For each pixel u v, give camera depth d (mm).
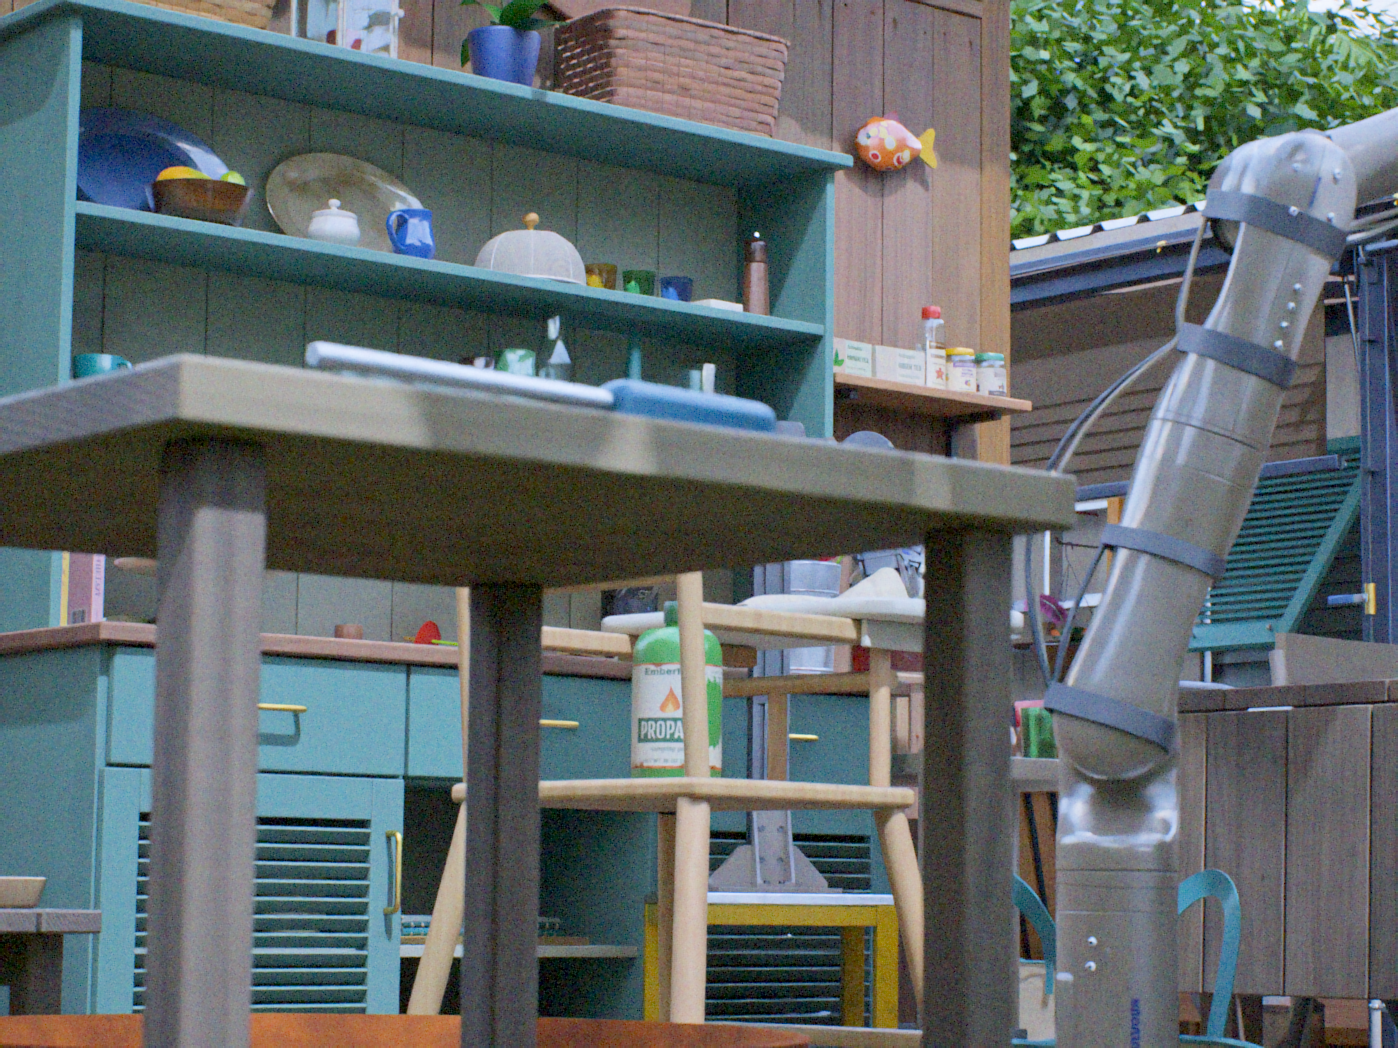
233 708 1165
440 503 1360
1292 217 2386
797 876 5141
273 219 5492
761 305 5957
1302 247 2392
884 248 6436
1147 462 2405
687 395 1415
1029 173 30920
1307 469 7416
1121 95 31188
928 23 6570
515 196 5830
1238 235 2398
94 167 5244
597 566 1604
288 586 5449
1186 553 2376
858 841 5754
